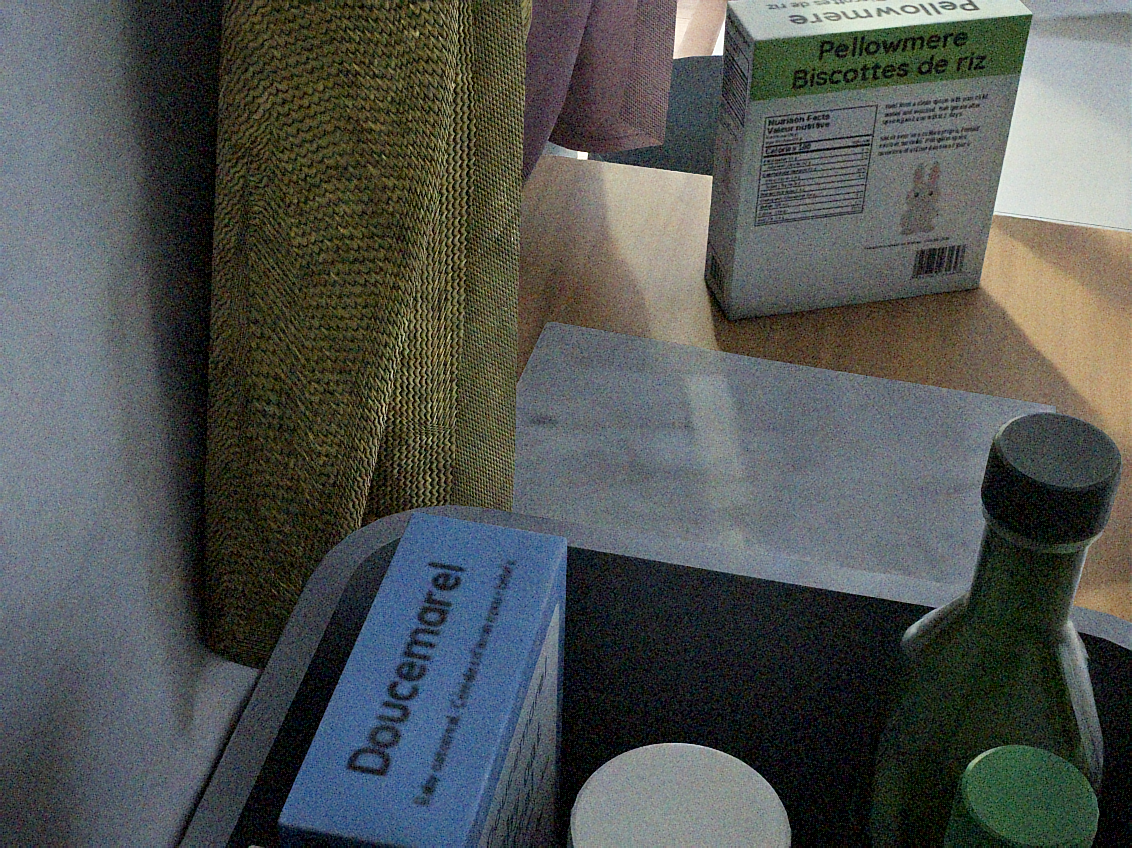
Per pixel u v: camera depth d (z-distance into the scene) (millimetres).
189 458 660
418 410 655
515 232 633
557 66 922
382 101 554
